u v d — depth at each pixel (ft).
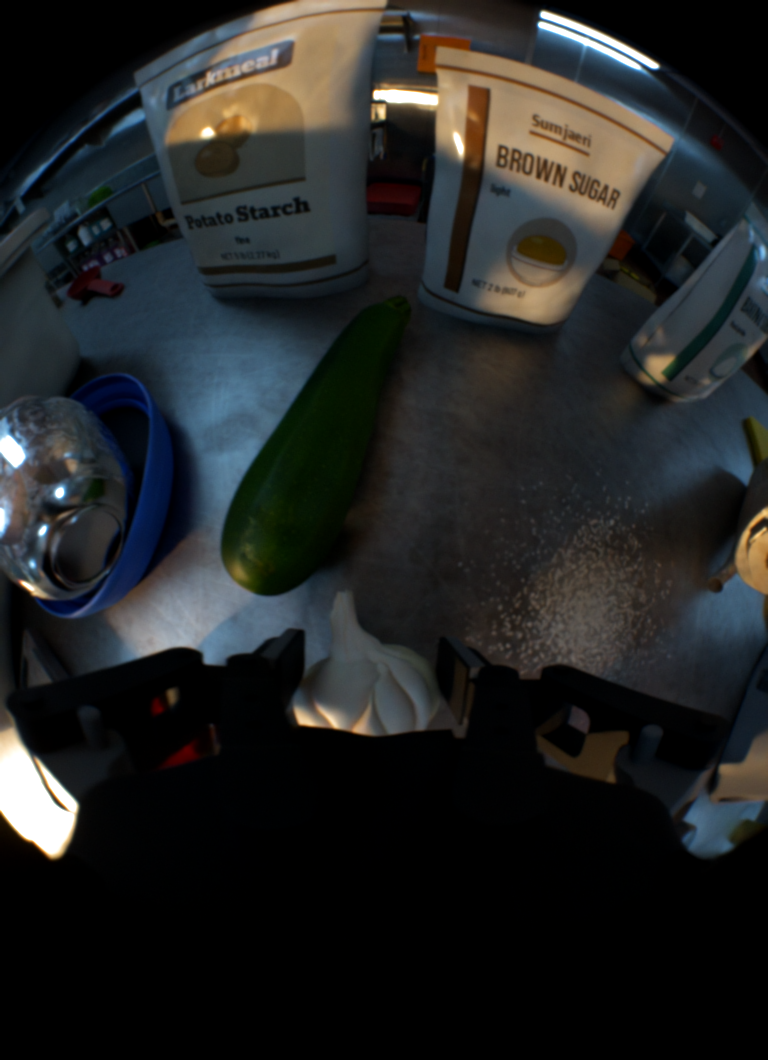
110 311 0.737
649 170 0.199
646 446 0.605
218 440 0.560
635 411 0.639
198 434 0.563
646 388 0.667
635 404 0.647
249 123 0.225
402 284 0.734
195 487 0.526
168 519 0.502
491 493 0.546
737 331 0.337
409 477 0.549
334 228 0.512
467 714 0.242
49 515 0.222
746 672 0.382
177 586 0.463
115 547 0.368
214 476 0.535
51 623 0.387
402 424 0.584
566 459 0.577
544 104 0.166
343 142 0.317
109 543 0.352
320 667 0.337
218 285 0.641
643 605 0.479
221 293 0.681
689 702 0.386
